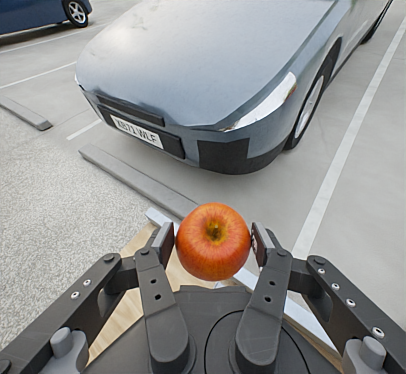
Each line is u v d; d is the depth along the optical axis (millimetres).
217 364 56
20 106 2510
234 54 930
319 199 1250
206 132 883
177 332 57
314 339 468
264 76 824
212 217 139
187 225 137
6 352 61
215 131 868
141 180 1424
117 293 103
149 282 79
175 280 603
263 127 854
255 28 996
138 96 1058
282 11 1021
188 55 1012
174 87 954
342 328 77
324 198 1251
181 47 1061
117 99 1158
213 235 141
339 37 1082
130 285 104
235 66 894
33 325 69
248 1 1147
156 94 999
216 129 860
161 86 989
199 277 136
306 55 867
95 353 513
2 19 4833
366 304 75
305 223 1155
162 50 1095
